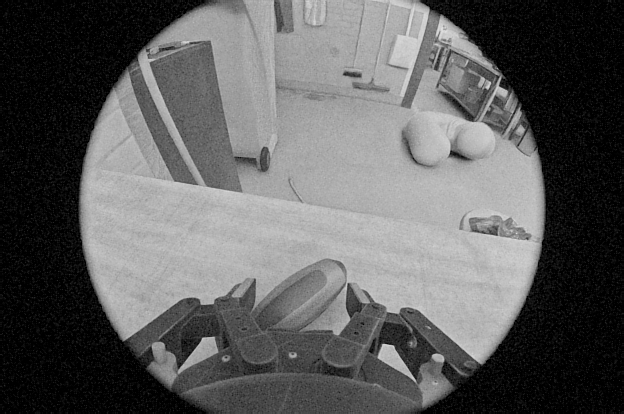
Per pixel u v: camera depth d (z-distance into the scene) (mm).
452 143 2057
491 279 188
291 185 1563
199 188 244
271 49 1339
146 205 220
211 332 102
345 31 2380
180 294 160
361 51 2529
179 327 84
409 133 2001
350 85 2887
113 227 195
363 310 108
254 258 189
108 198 222
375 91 2888
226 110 1269
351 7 2155
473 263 200
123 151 424
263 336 70
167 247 187
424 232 224
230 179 1113
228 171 1074
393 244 211
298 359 70
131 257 176
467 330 154
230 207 228
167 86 554
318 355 73
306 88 3019
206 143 831
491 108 2601
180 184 247
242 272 179
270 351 62
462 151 1874
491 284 184
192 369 58
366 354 72
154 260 177
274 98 1642
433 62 5769
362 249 204
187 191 239
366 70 2697
